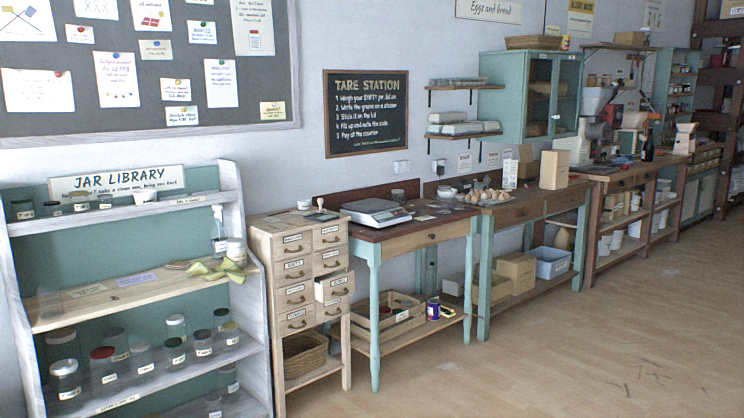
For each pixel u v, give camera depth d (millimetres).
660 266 4565
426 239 2774
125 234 2186
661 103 5469
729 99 6109
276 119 2578
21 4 1834
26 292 1986
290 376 2580
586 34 4437
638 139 4723
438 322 3043
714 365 2975
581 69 3754
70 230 2047
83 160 2056
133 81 2113
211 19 2280
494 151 3853
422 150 3340
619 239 4491
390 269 3333
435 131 3251
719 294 3957
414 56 3149
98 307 1889
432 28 3210
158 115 2201
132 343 2286
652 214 4679
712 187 5872
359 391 2750
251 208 2587
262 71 2484
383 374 2908
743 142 6006
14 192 1905
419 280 3442
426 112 3304
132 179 2162
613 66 4864
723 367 2954
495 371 2926
